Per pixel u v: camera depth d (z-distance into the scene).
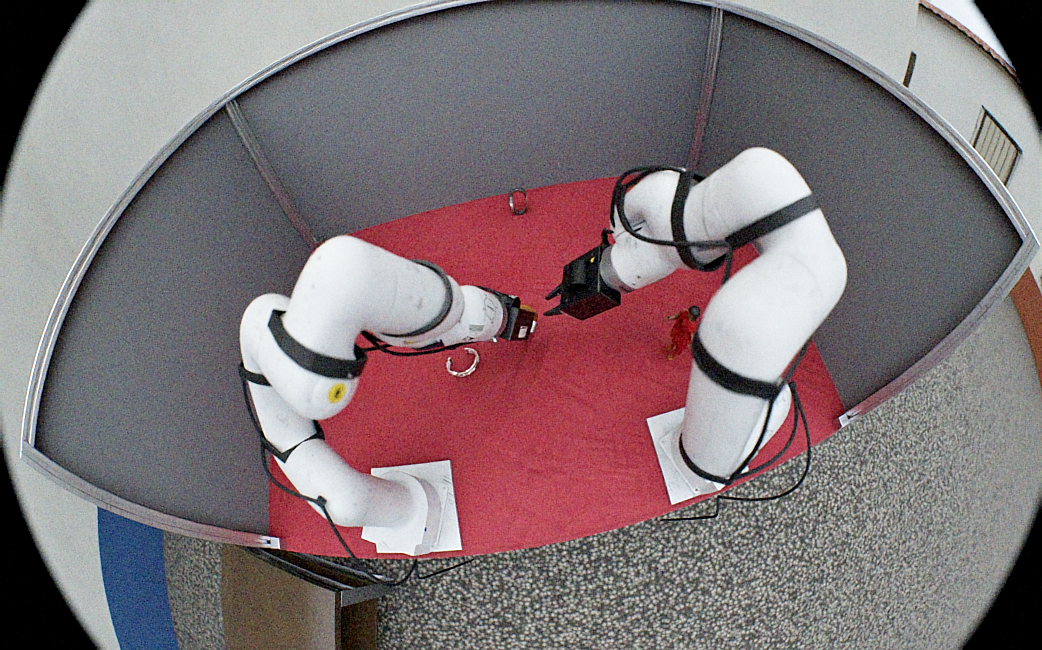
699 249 0.325
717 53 0.672
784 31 0.400
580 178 1.048
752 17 0.461
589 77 0.762
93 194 0.510
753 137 0.699
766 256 0.225
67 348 0.132
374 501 0.368
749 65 0.588
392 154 0.849
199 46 0.431
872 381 0.462
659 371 0.674
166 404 0.353
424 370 0.726
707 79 0.749
